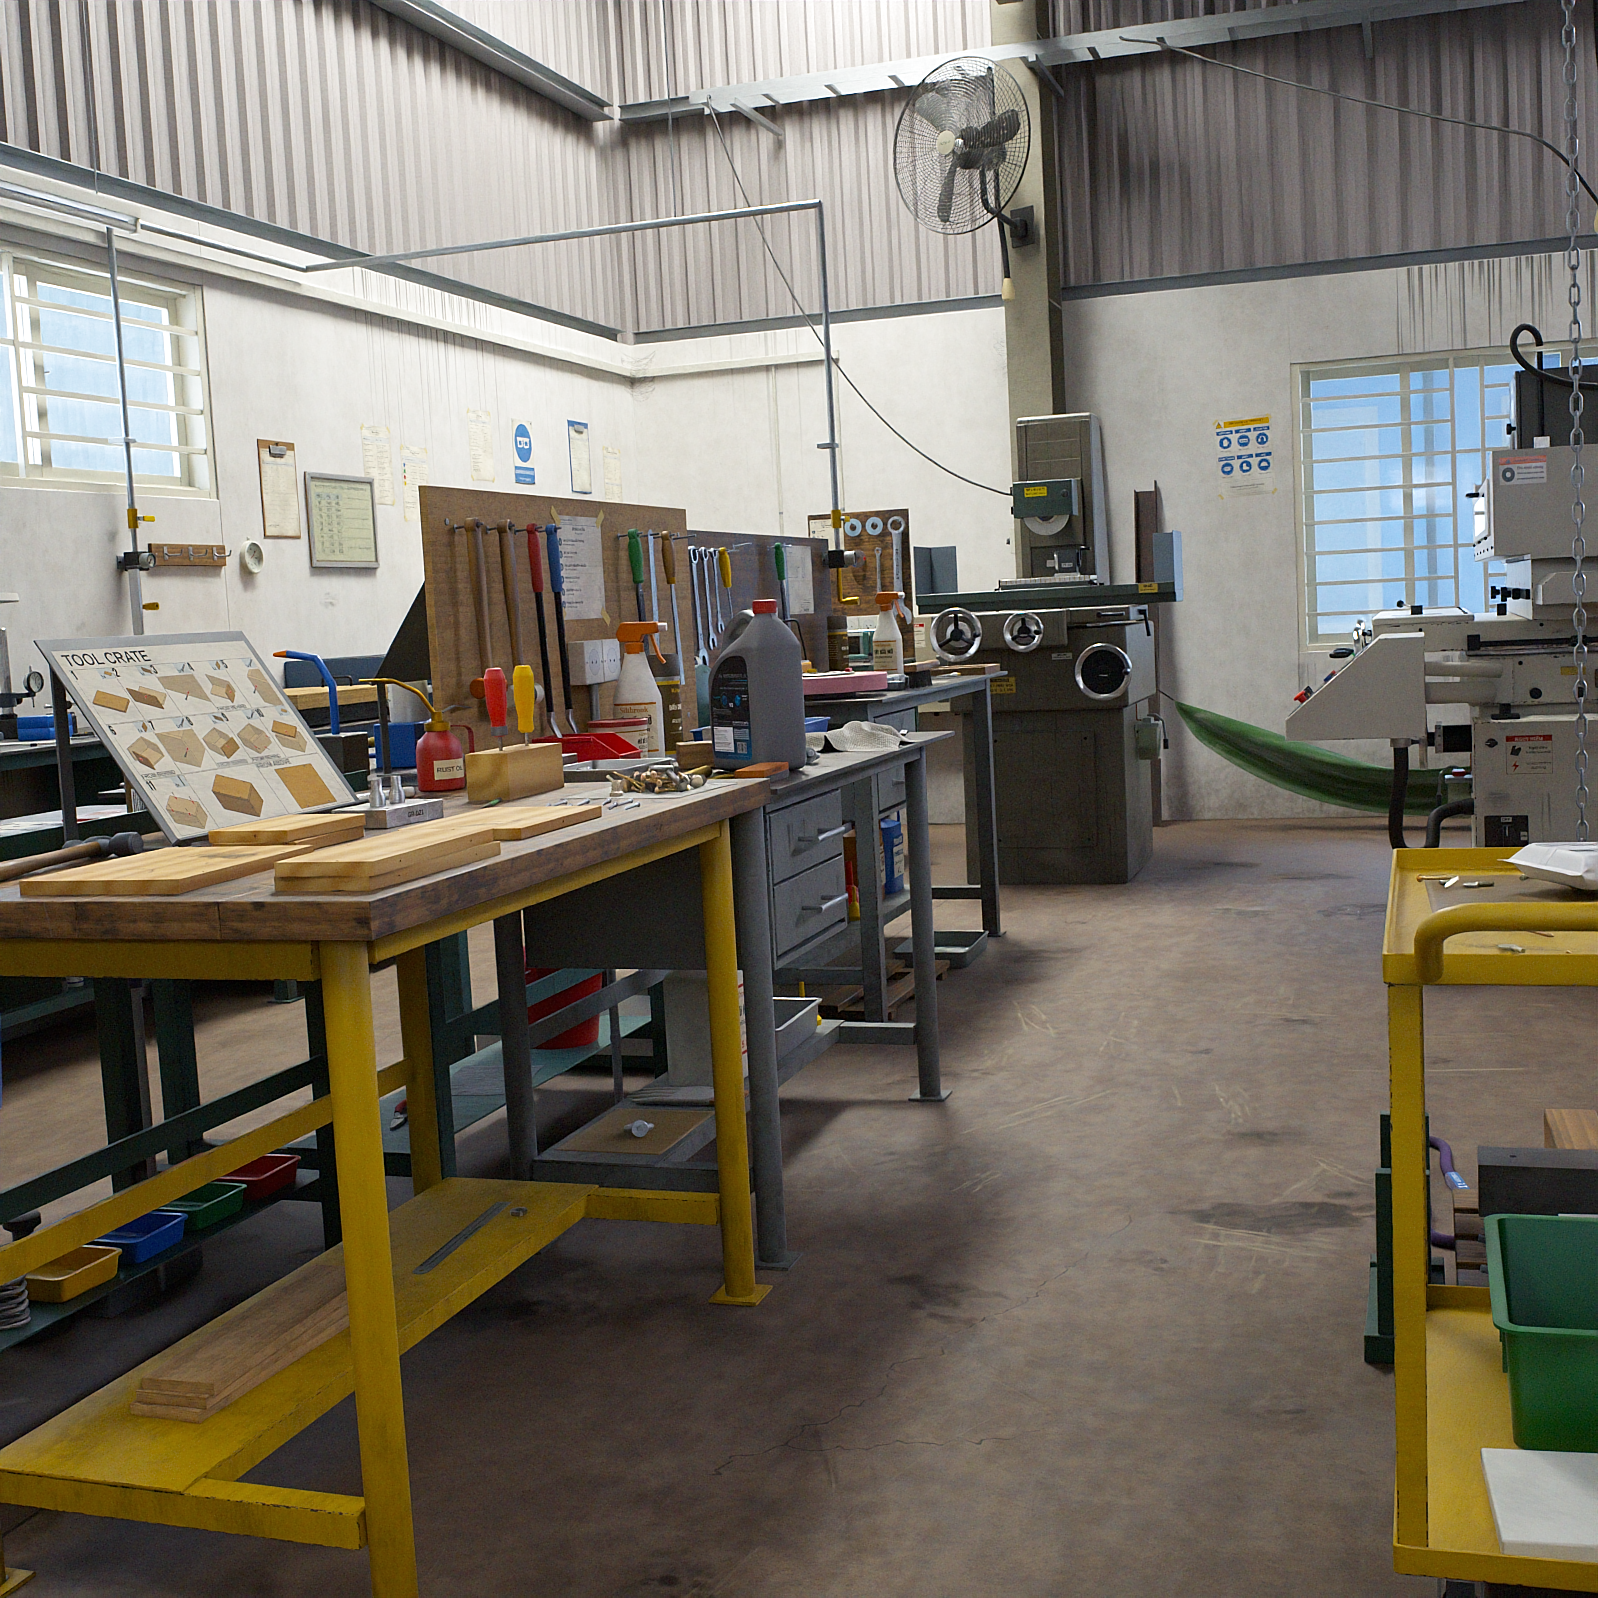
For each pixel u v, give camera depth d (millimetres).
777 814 3159
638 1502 2320
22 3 5628
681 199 9583
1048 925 6275
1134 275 8899
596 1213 3056
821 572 6172
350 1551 2230
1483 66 8326
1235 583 8769
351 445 7063
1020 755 7153
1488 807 5453
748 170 9439
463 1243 2832
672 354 9518
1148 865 7531
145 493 5926
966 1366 2684
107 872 2060
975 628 6913
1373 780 8185
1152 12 8748
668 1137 3352
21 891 2024
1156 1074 4258
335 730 3432
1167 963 5524
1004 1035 4722
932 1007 4132
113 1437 2193
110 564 5745
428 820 2591
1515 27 8268
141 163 6168
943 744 9291
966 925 6362
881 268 9280
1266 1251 3081
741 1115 2969
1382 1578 2043
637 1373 2721
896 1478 2348
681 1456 2443
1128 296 8782
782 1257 3144
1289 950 5619
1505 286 8266
